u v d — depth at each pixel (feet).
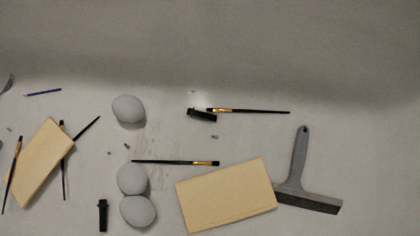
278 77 1.987
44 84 2.003
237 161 1.844
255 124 1.915
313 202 1.744
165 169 1.831
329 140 1.870
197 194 1.747
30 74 2.024
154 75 2.008
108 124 1.918
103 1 1.561
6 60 2.040
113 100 1.800
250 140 1.884
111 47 1.973
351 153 1.833
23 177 1.748
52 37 1.906
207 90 1.981
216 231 1.711
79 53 2.020
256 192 1.719
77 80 2.007
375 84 1.825
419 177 1.540
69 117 1.932
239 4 1.515
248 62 1.978
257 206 1.696
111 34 1.858
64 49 2.003
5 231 1.640
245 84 1.988
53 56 2.035
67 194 1.774
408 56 1.527
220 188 1.745
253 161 1.770
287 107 1.945
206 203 1.728
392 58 1.612
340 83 1.939
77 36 1.891
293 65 1.945
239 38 1.801
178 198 1.775
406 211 1.557
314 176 1.805
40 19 1.723
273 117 1.927
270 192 1.711
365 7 1.350
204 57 1.983
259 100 1.961
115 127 1.912
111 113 1.939
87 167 1.831
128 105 1.742
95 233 1.693
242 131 1.902
